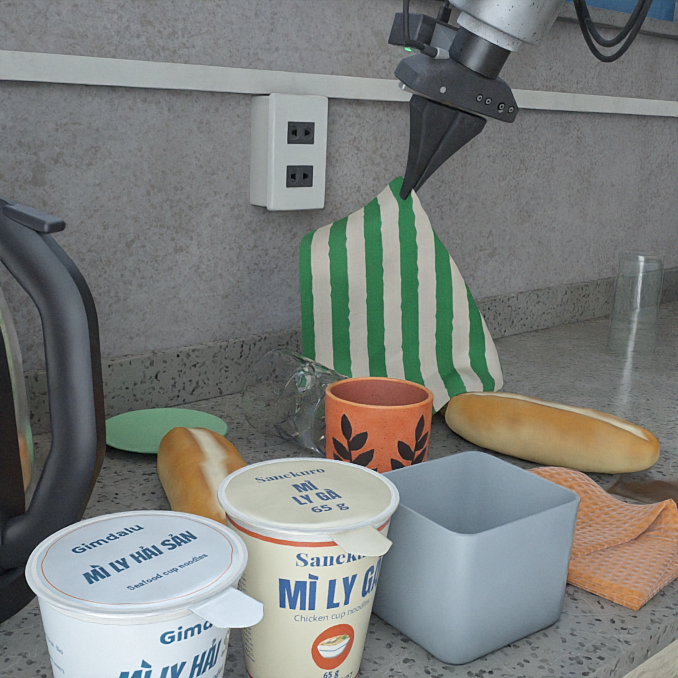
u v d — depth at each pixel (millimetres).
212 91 922
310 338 944
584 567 619
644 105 1436
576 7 819
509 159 1261
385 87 1060
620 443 782
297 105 945
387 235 922
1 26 772
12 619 548
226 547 419
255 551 455
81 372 491
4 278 818
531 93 1241
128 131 869
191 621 377
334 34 1012
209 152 934
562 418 805
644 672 607
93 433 500
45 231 479
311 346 948
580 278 1439
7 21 774
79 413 495
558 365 1167
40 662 507
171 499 656
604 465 787
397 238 922
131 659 372
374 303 938
